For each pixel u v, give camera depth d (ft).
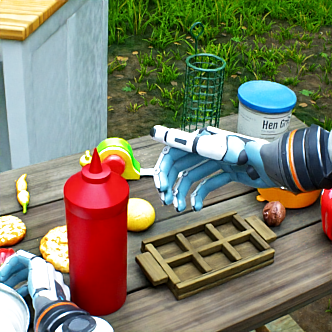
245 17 12.567
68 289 2.523
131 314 2.660
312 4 13.275
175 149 2.158
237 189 3.474
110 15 12.097
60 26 4.731
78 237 2.401
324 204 3.017
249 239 3.063
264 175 2.010
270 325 4.597
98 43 5.837
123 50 10.917
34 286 2.270
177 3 12.712
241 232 3.043
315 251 3.065
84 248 2.419
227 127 4.040
